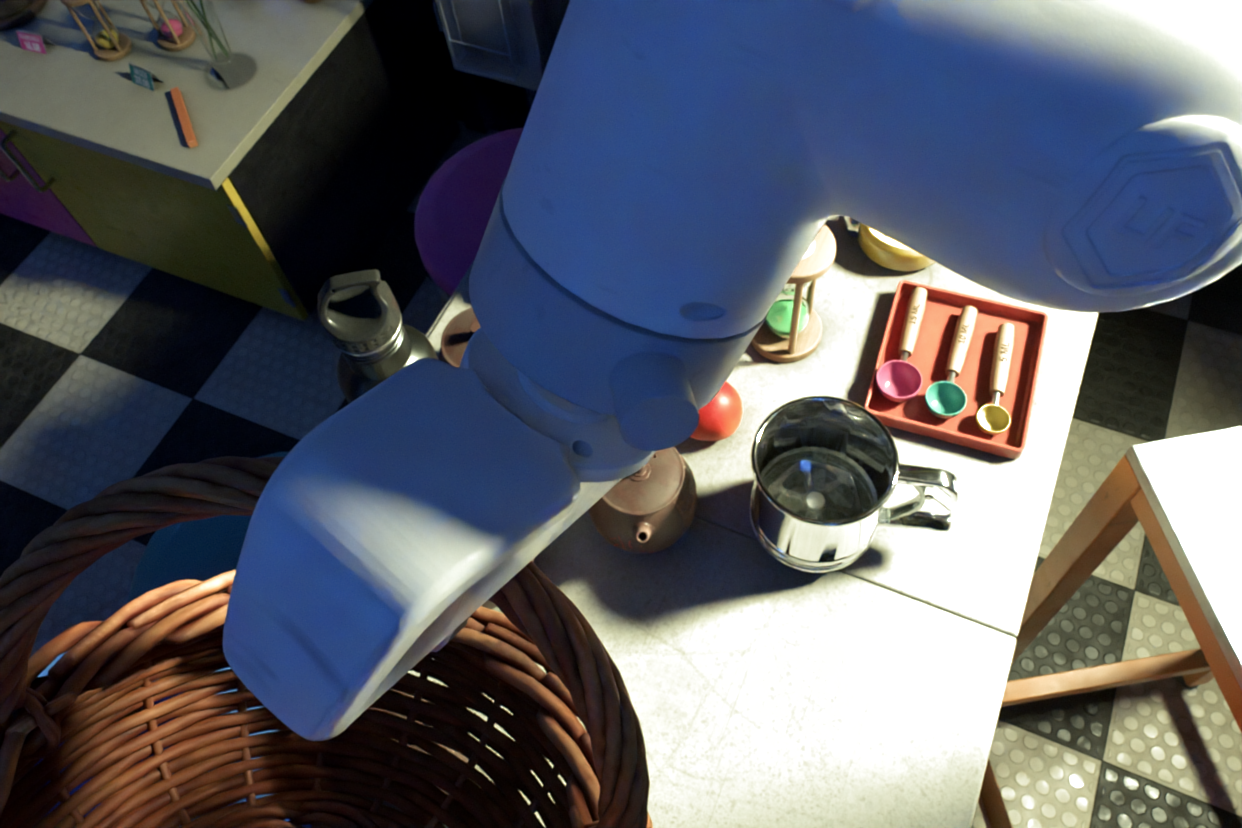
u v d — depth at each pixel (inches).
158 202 74.60
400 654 8.99
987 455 33.88
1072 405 34.64
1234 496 32.36
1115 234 7.92
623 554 32.98
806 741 29.51
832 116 7.57
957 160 7.73
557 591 13.76
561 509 9.71
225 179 68.26
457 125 94.28
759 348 36.37
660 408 8.87
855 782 28.83
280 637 9.25
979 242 8.31
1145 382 75.75
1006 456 33.62
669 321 8.92
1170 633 65.97
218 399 81.25
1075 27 7.23
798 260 9.25
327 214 79.83
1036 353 35.43
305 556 8.82
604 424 11.13
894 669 30.40
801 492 31.84
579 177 8.39
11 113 71.51
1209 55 7.35
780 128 7.67
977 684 30.00
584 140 8.24
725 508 33.57
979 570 31.82
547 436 10.65
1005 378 34.54
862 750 29.27
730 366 10.04
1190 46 7.32
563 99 8.37
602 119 8.04
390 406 9.65
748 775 29.14
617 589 32.37
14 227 92.93
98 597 72.98
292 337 83.98
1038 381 35.22
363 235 85.47
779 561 32.46
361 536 8.71
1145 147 7.48
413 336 28.61
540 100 8.81
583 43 8.06
